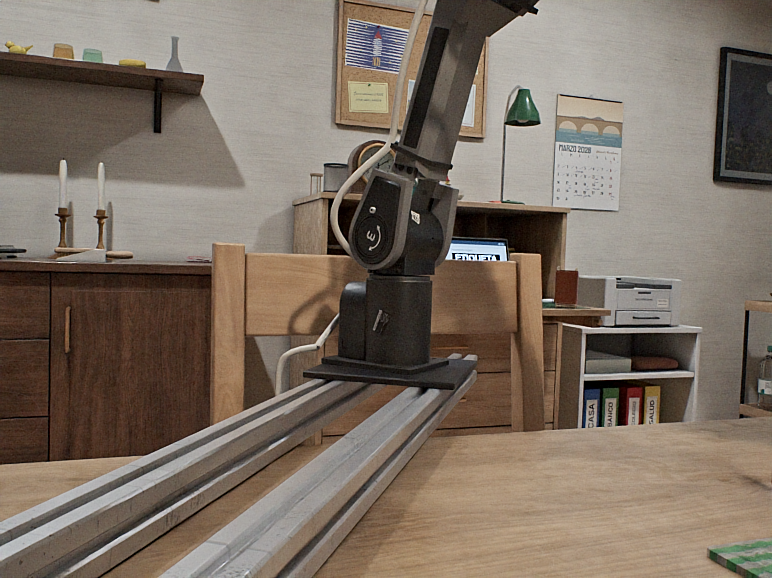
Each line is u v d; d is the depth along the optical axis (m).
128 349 1.995
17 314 1.897
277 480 0.429
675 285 2.697
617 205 3.067
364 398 0.662
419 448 0.511
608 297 2.595
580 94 2.980
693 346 2.758
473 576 0.310
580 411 2.575
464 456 0.494
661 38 3.105
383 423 0.472
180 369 2.046
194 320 2.052
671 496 0.425
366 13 2.631
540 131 2.924
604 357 2.715
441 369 0.647
